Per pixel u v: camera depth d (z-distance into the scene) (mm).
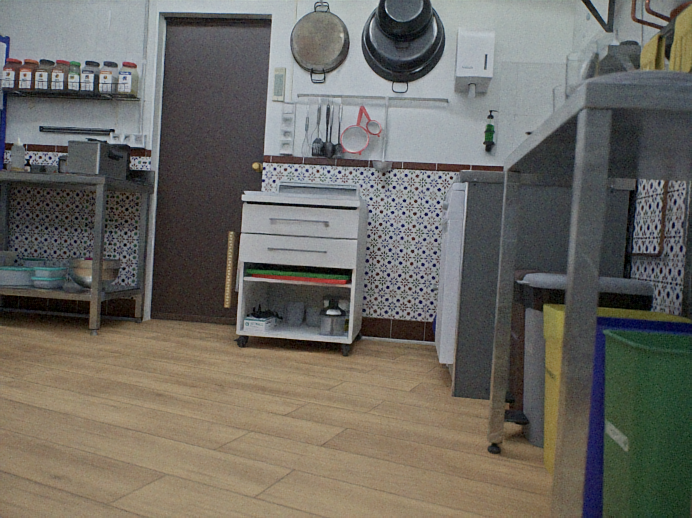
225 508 1225
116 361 2511
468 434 1817
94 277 3060
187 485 1325
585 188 895
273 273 2959
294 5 3501
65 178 3054
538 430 1731
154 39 3603
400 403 2125
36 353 2569
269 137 3537
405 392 2289
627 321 1370
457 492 1379
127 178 3610
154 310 3734
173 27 3690
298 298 3494
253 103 3641
